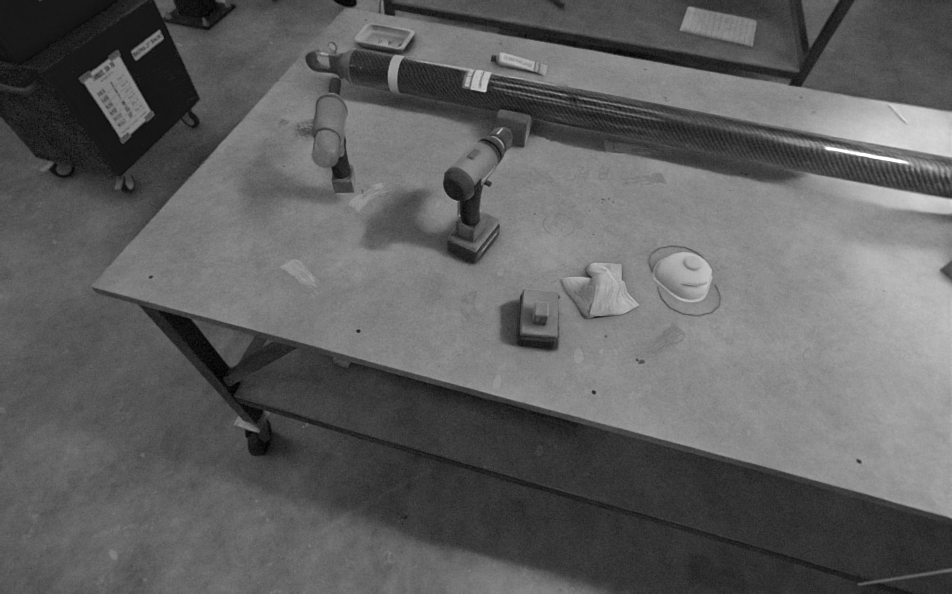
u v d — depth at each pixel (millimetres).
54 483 1668
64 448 1734
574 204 1191
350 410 1449
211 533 1598
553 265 1083
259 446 1667
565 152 1299
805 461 858
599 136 1342
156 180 2495
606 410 898
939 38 3575
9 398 1830
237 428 1794
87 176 2494
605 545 1618
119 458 1720
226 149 1261
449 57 1537
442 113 1375
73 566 1535
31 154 2570
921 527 1322
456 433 1421
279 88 1417
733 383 937
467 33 1623
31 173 2492
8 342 1958
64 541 1573
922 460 867
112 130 2215
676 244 1130
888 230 1180
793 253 1128
